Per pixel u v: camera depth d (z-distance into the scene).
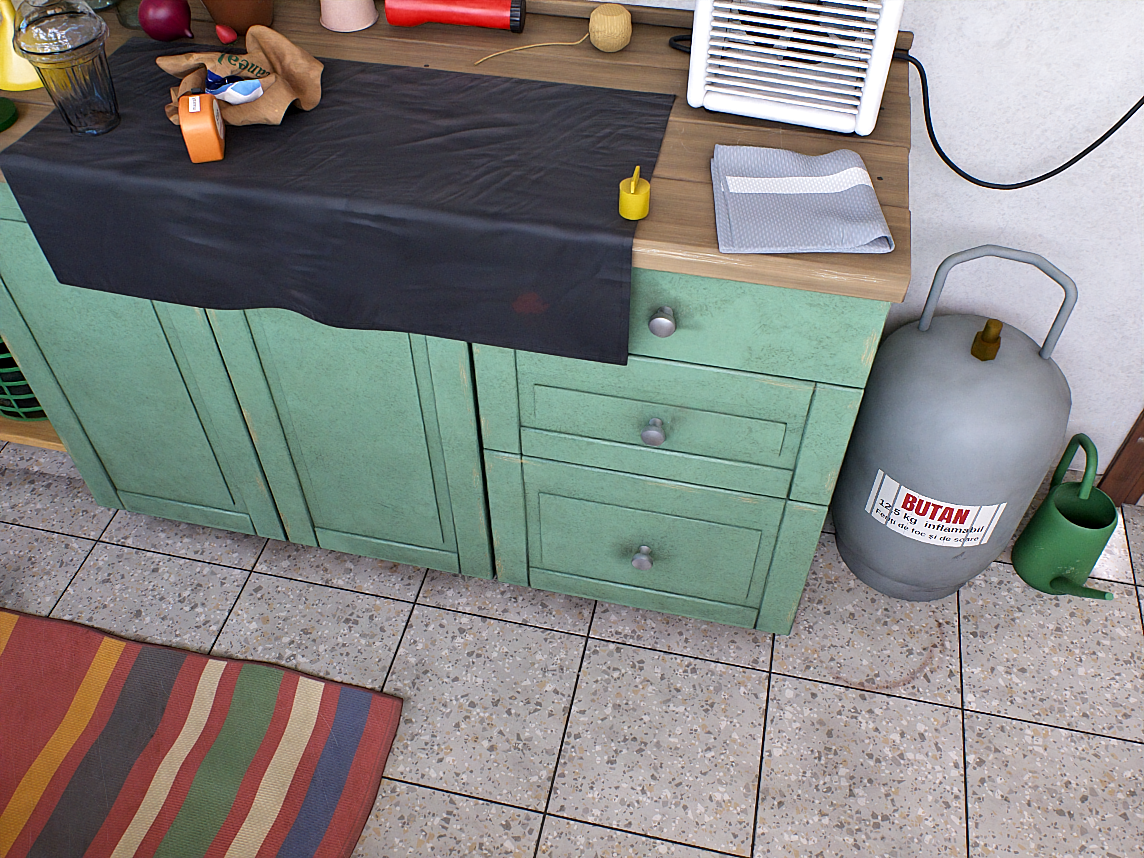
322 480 1.525
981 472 1.393
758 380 1.168
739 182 1.085
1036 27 1.250
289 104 1.213
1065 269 1.493
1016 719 1.543
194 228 1.145
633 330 1.155
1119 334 1.556
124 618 1.676
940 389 1.393
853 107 1.140
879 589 1.694
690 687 1.583
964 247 1.505
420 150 1.142
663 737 1.527
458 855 1.411
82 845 1.417
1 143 1.163
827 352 1.114
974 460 1.383
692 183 1.095
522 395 1.288
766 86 1.131
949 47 1.293
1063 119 1.328
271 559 1.754
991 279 1.535
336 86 1.241
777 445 1.245
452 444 1.385
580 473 1.369
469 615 1.675
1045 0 1.225
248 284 1.205
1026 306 1.557
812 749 1.512
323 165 1.122
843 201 1.060
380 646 1.637
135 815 1.446
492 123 1.180
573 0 1.349
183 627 1.663
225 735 1.528
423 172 1.112
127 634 1.655
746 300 1.086
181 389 1.435
